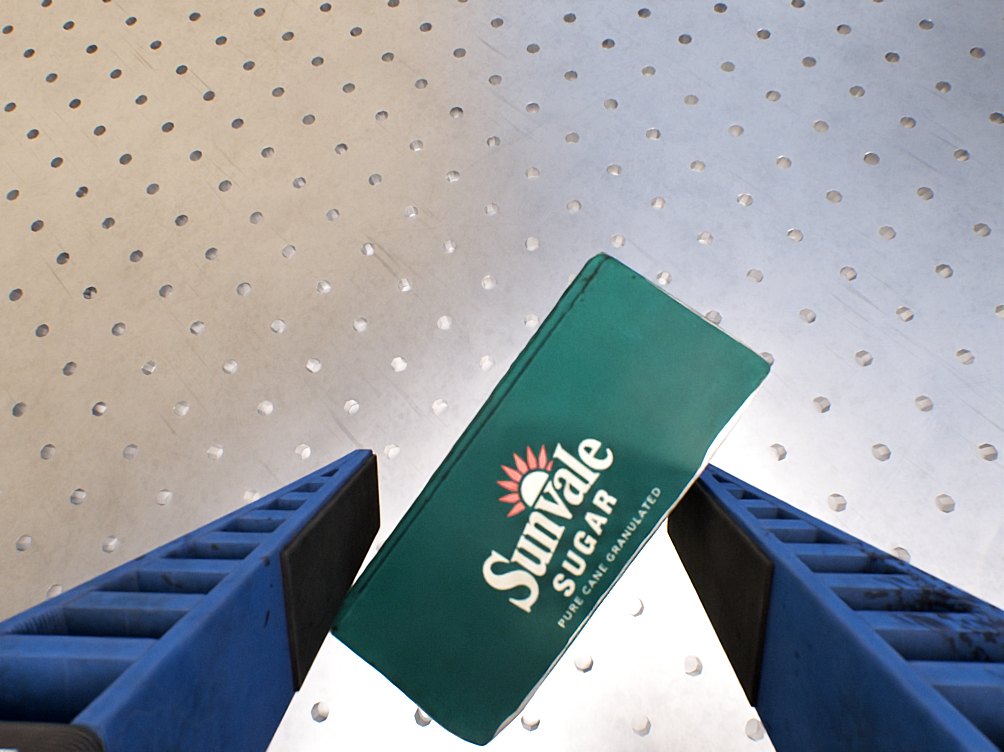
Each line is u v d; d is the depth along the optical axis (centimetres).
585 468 9.8
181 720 5.5
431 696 9.9
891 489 37.5
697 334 9.7
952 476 37.5
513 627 9.7
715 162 46.3
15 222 50.6
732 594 8.6
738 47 49.7
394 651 10.0
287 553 7.7
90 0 58.6
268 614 7.4
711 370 9.6
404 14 54.3
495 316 43.8
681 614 36.3
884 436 38.6
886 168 44.8
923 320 40.8
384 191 48.2
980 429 38.2
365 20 54.4
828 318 41.5
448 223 46.7
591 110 49.0
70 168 52.0
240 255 47.5
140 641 5.6
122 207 50.1
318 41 54.1
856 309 41.5
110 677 5.4
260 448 42.2
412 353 43.5
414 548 10.0
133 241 48.9
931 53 47.8
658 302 9.9
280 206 48.7
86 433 43.8
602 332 9.9
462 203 47.2
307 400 43.0
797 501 37.8
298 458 42.2
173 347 45.4
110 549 41.6
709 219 44.8
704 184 45.8
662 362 9.8
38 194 51.4
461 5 54.0
